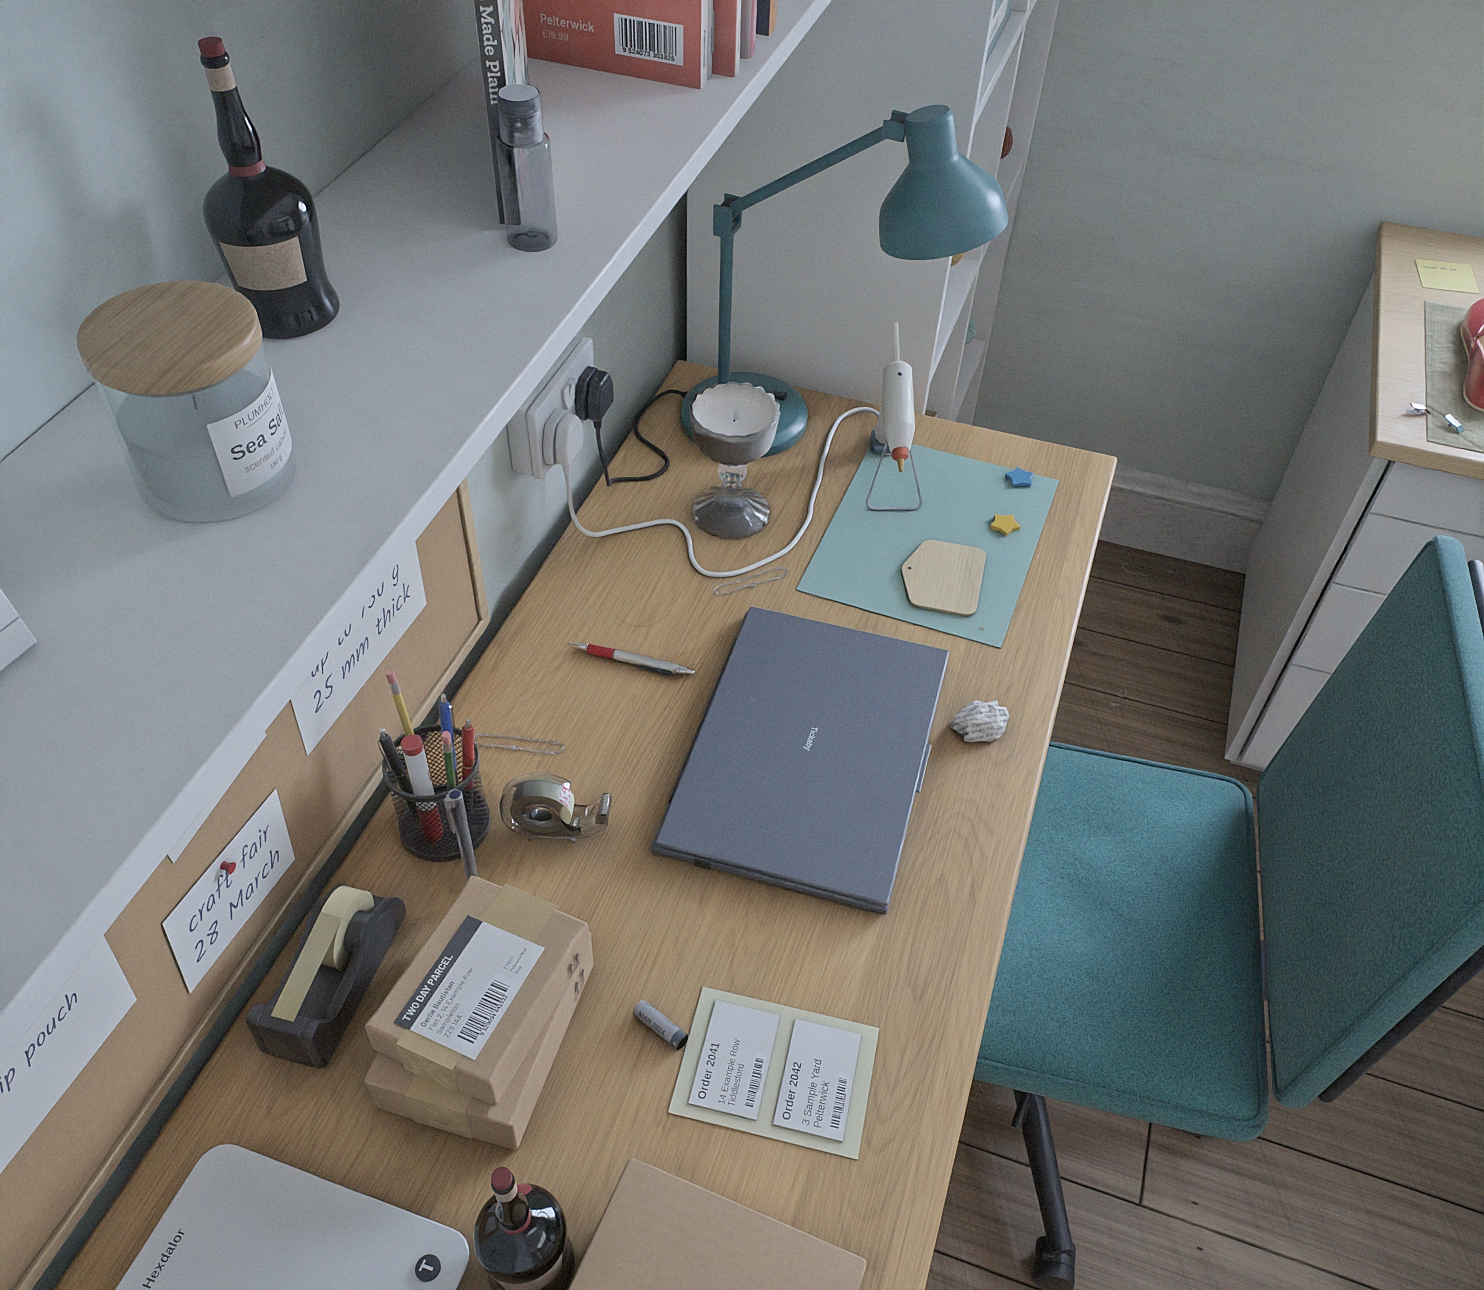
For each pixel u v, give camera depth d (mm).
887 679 1304
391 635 1167
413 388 768
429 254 869
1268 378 2267
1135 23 1950
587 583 1419
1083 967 1415
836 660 1320
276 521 685
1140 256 2192
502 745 1257
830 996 1087
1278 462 2373
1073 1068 1350
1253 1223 1699
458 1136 1001
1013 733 1288
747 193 1554
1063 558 1465
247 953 1078
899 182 1307
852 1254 888
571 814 1159
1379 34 1858
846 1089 1030
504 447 1329
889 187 1489
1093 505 1529
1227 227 2112
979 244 1291
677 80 1050
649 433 1603
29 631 612
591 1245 888
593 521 1489
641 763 1250
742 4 1060
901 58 1386
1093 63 2008
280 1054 1032
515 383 776
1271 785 1520
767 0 1102
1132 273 2217
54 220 707
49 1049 865
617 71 1062
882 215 1321
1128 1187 1726
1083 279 2253
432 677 1274
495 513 1350
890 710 1276
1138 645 2403
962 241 1284
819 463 1572
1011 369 2421
